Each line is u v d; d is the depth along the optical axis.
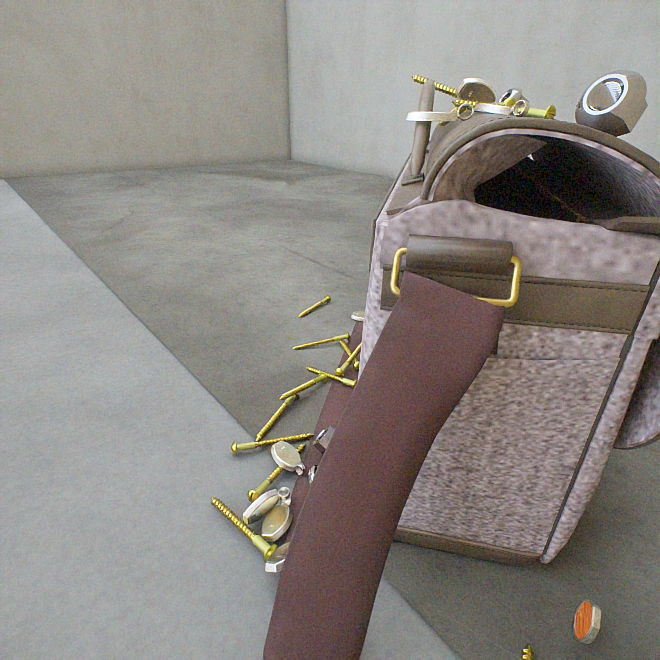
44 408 0.417
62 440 0.379
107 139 1.681
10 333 0.547
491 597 0.263
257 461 0.360
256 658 0.235
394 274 0.187
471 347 0.179
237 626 0.248
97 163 1.689
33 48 1.454
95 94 1.605
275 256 0.834
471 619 0.252
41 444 0.374
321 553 0.190
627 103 0.167
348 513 0.187
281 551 0.270
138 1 1.588
